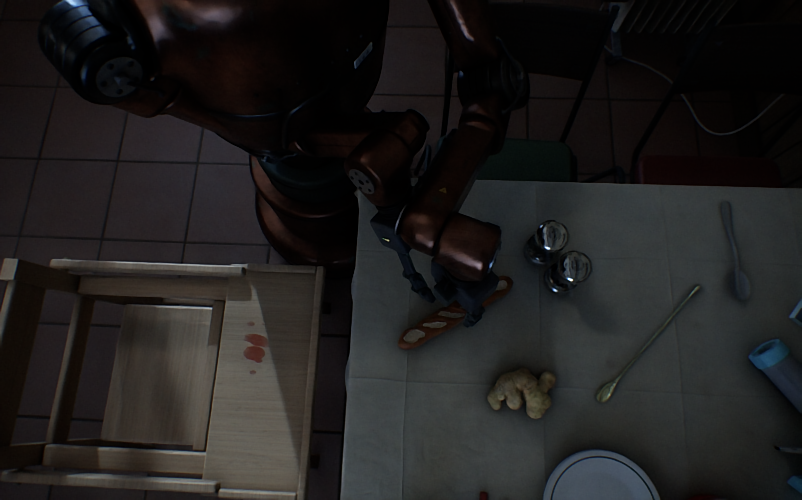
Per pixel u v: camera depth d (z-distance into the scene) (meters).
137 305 1.247
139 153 1.981
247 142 0.950
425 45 2.077
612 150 1.931
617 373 0.990
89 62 0.645
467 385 0.992
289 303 1.061
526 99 0.935
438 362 1.005
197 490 0.949
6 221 1.919
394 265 1.061
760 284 1.029
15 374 0.962
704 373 0.986
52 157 1.987
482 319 1.025
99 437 1.700
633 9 1.855
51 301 1.831
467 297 0.794
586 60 1.249
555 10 1.158
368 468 0.956
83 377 1.755
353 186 1.406
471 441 0.964
